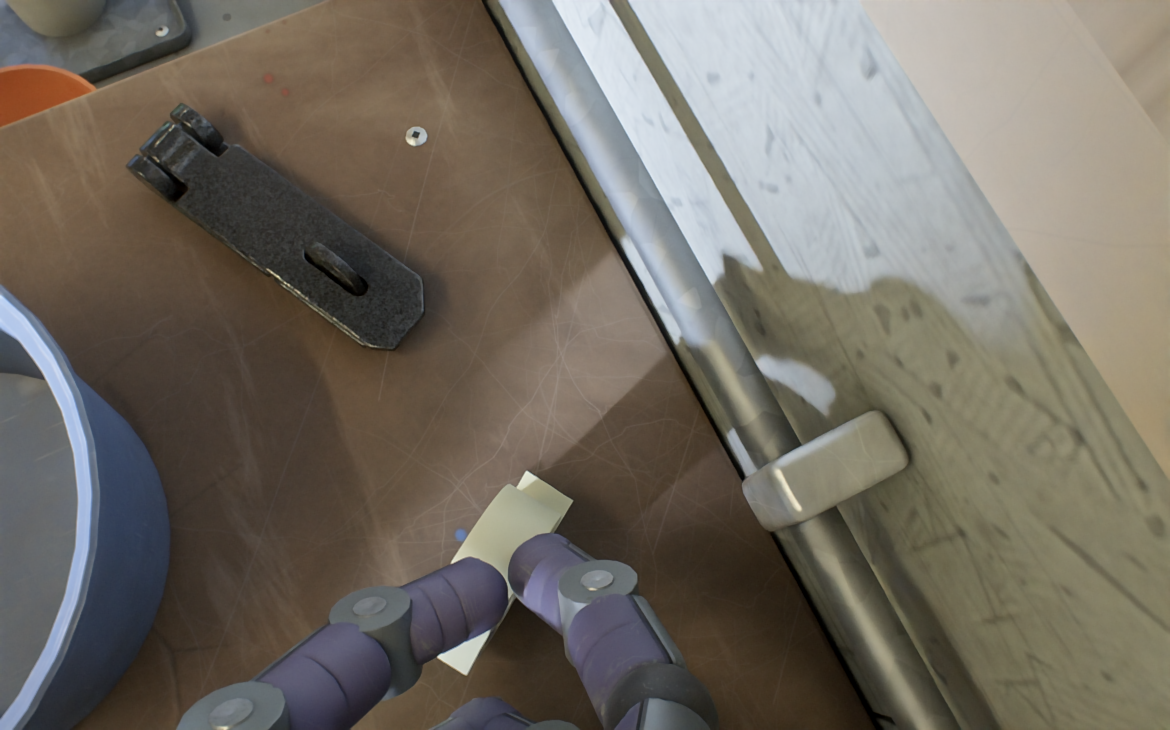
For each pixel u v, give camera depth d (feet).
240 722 0.611
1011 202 0.304
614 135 0.730
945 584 0.702
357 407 1.079
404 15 1.214
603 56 0.897
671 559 1.053
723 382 0.687
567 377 1.101
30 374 1.046
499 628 1.024
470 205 1.151
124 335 1.087
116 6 2.138
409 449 1.070
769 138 0.644
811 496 0.630
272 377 1.083
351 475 1.059
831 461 0.636
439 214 1.145
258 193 1.089
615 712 0.607
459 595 0.755
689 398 1.102
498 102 1.189
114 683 0.970
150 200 1.131
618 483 1.072
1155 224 0.253
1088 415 0.455
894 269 0.565
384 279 1.069
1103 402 0.440
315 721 0.642
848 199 0.579
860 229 0.582
